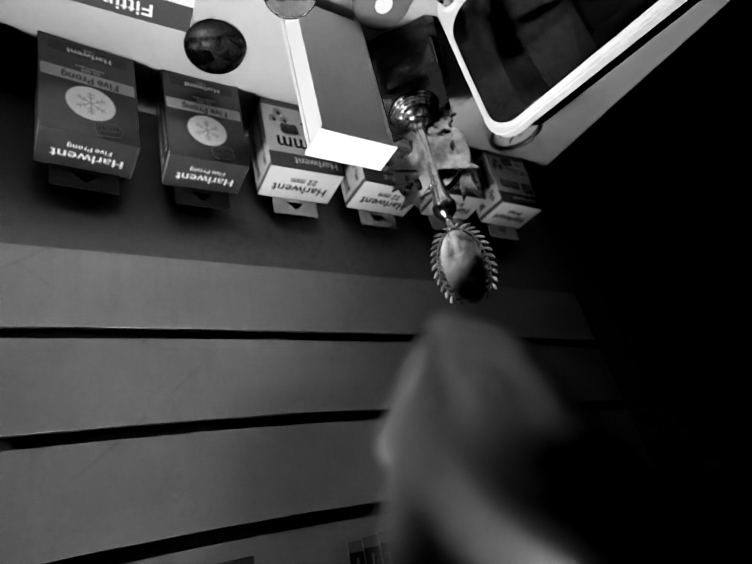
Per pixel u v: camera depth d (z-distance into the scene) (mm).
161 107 543
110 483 393
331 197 658
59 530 370
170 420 430
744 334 2894
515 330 662
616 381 732
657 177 2646
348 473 475
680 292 2838
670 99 1438
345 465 477
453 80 629
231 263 547
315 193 604
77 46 511
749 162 2700
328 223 635
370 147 464
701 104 1481
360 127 460
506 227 755
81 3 484
